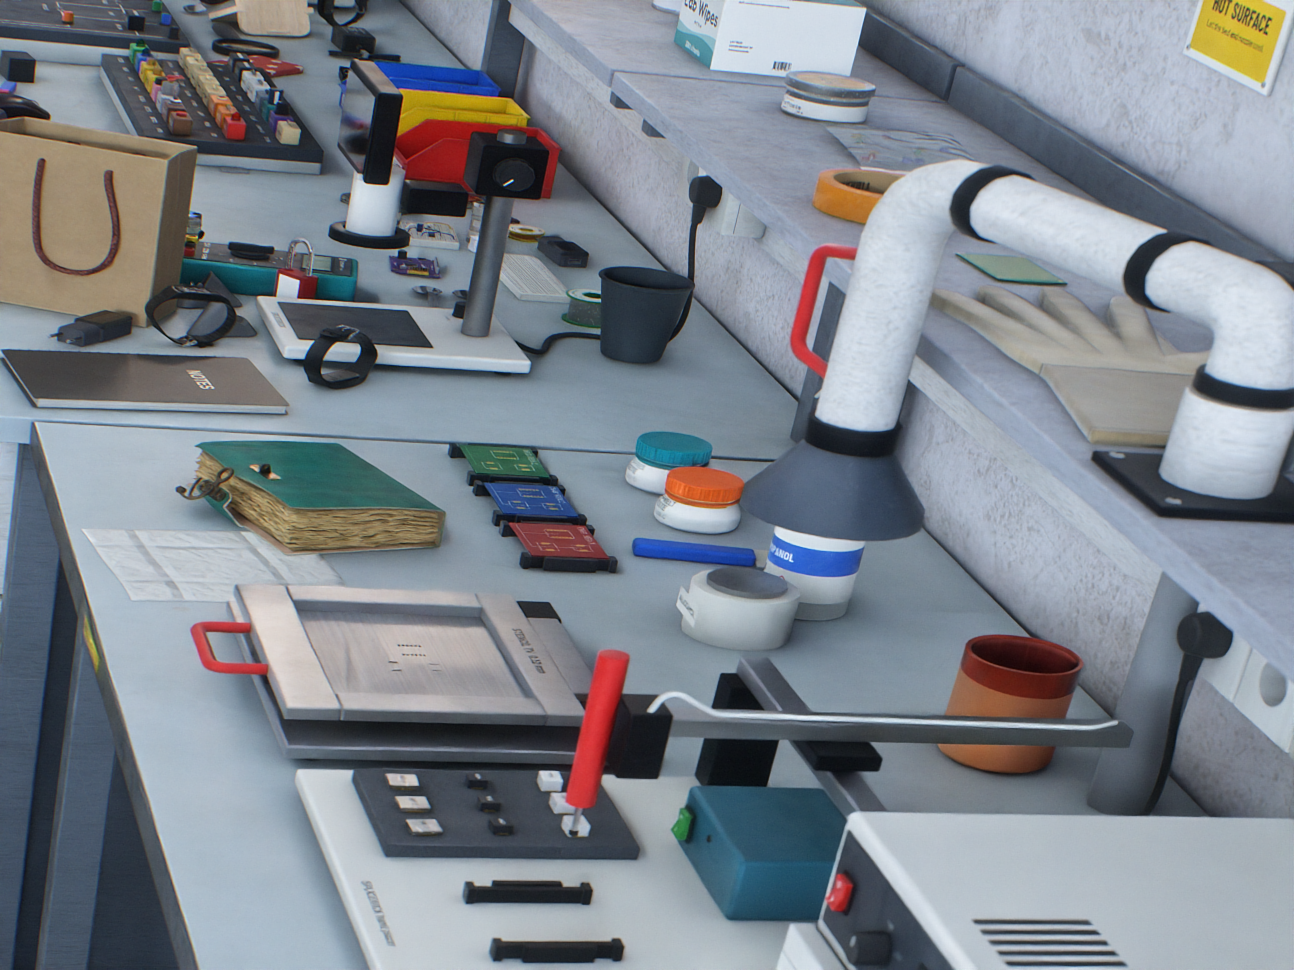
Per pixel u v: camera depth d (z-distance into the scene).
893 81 2.757
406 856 1.915
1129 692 2.156
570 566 2.496
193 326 2.950
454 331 3.030
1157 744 2.169
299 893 1.890
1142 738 2.164
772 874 1.889
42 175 2.882
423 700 2.101
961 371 1.887
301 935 1.839
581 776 1.871
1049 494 2.426
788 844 1.911
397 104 2.804
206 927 1.830
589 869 1.941
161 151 2.938
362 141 2.846
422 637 2.234
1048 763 2.259
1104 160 2.398
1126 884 1.648
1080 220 1.730
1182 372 1.922
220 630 2.179
